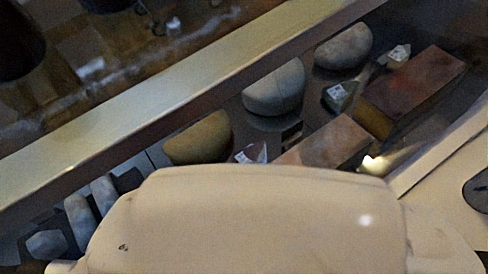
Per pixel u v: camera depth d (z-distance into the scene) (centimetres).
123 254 14.6
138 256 7.0
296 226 6.5
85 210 70.7
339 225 6.4
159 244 6.9
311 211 6.5
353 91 80.6
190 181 7.2
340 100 79.8
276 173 7.2
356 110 78.4
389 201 6.6
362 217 6.4
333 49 87.5
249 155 73.8
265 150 78.0
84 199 73.2
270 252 6.5
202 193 6.9
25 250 71.2
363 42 87.6
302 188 6.8
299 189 6.7
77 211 69.8
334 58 86.7
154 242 6.9
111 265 14.2
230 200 6.7
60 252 68.9
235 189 6.8
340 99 79.9
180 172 7.7
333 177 7.2
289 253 6.5
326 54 87.2
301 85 80.0
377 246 6.4
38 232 66.6
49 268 15.6
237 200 6.7
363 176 7.5
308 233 6.4
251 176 7.1
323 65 90.1
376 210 6.5
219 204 6.7
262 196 6.7
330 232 6.4
